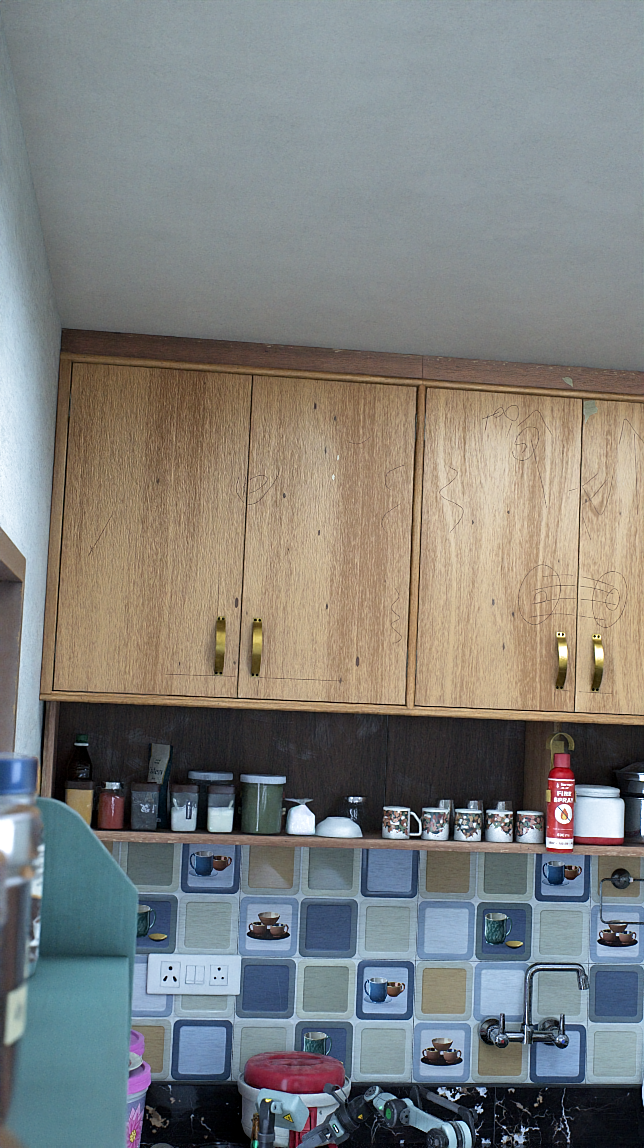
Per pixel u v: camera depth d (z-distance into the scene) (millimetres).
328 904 3617
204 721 3614
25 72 1901
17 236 2096
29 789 729
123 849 3560
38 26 1767
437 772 3684
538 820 3469
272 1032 3572
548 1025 3642
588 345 3200
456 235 2488
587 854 3464
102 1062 662
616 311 2918
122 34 1779
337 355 3324
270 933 3593
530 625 3335
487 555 3335
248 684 3234
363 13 1698
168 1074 3529
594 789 3489
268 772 3626
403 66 1835
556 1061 3664
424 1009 3628
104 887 932
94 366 3247
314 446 3301
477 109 1958
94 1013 762
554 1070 3661
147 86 1929
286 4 1684
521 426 3372
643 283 2720
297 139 2090
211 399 3277
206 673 3223
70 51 1833
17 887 474
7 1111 471
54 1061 661
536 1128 3626
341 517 3295
